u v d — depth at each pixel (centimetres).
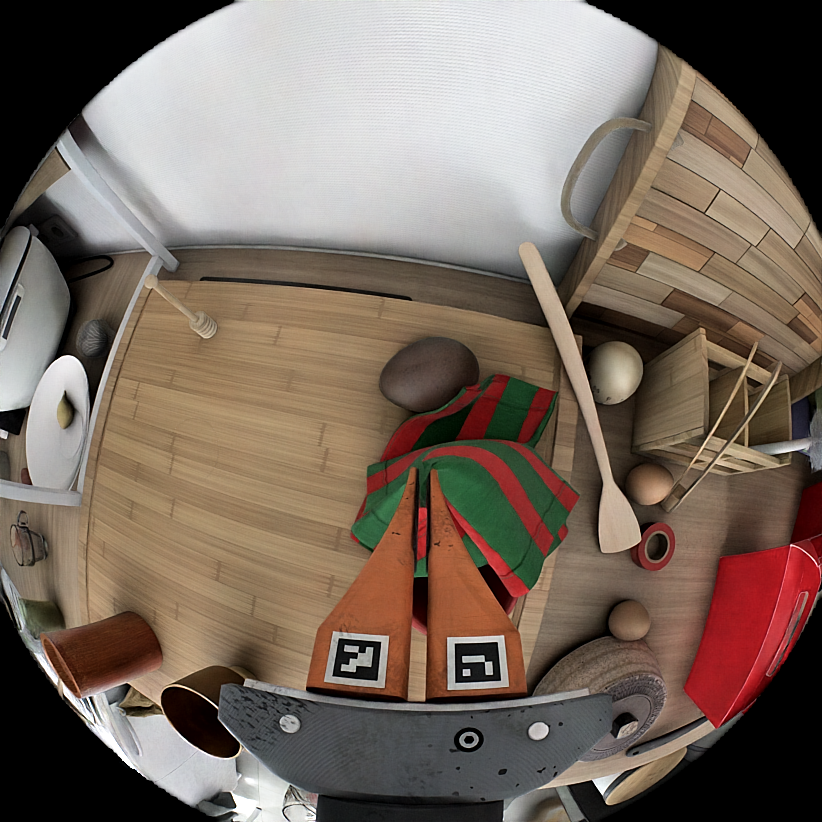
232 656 26.6
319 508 29.4
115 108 14.8
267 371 32.3
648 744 23.7
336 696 8.7
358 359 32.1
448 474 17.8
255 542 29.0
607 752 20.0
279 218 36.0
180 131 21.7
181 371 32.8
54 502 26.1
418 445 29.8
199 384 32.4
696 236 20.5
